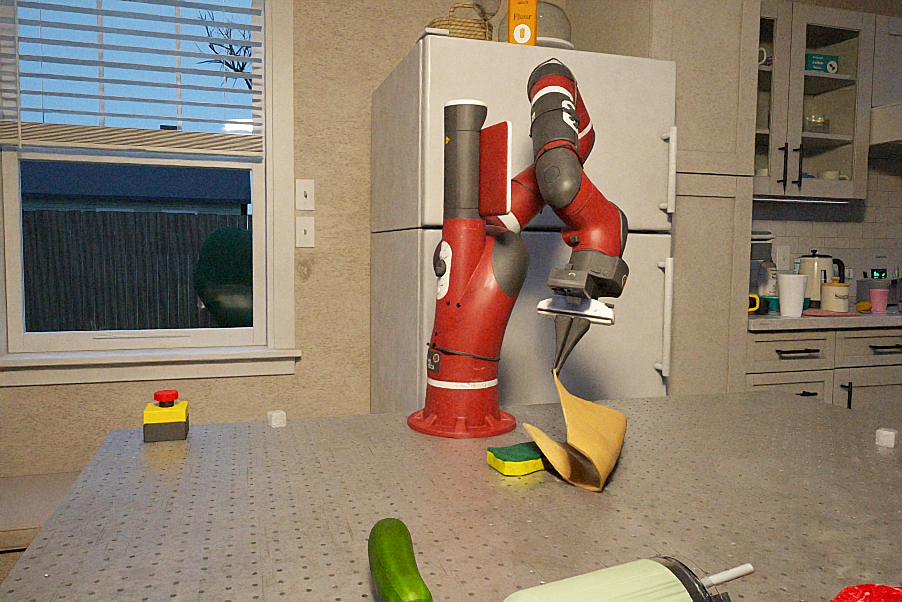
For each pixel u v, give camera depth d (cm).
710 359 231.2
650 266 198.9
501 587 67.7
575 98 148.1
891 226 331.1
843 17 276.6
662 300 200.9
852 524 84.4
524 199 149.9
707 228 227.2
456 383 124.2
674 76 197.0
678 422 134.1
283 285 246.0
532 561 73.4
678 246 224.3
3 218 227.9
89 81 229.9
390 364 219.2
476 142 124.4
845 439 123.1
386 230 223.8
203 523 82.6
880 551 76.8
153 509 86.8
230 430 124.7
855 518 86.5
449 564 72.5
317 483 97.1
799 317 241.8
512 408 144.4
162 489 94.0
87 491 92.9
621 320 197.3
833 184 280.9
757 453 113.9
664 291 200.9
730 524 84.0
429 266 178.9
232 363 242.7
